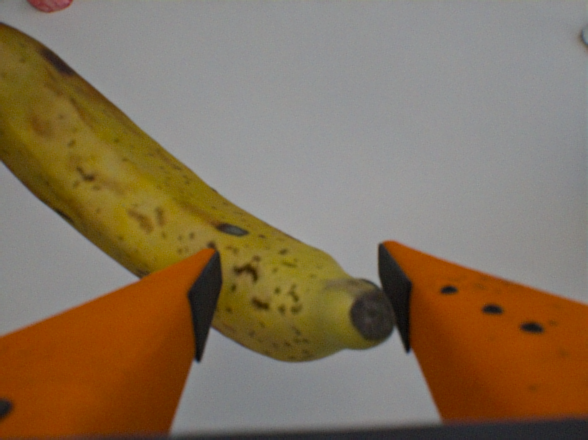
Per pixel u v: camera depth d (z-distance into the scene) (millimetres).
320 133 372
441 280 89
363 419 301
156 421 69
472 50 365
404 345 96
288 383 318
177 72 423
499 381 56
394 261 106
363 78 379
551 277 302
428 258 104
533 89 344
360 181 352
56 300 378
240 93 401
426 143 349
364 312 98
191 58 425
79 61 455
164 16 448
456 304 77
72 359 63
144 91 425
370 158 356
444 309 77
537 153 329
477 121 346
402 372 305
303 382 316
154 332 75
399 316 99
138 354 68
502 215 321
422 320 84
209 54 421
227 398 324
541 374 54
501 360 59
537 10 363
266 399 318
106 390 58
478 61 361
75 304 373
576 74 340
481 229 321
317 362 318
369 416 301
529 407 51
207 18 435
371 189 348
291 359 122
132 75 434
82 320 77
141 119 416
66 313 81
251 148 382
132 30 452
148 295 88
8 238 408
